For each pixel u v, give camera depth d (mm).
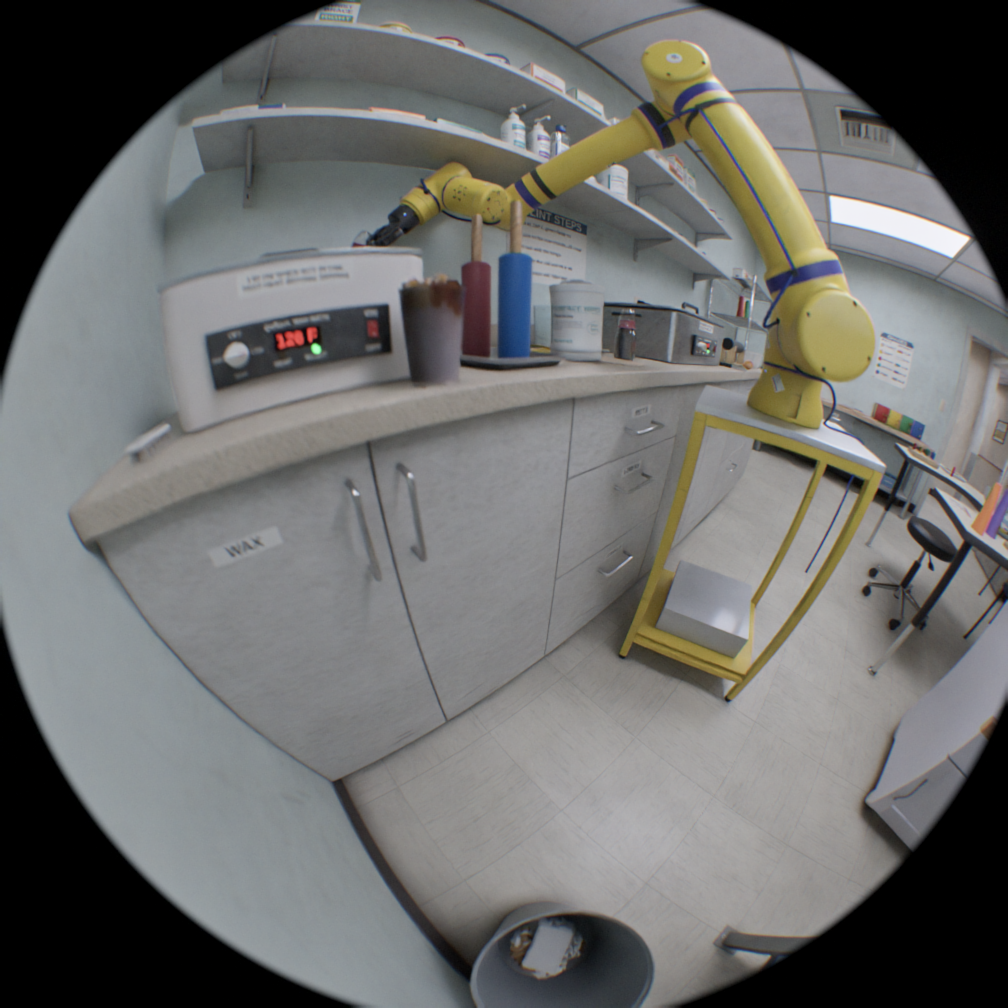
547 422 522
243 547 284
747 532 1649
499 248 890
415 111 482
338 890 214
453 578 528
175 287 186
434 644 566
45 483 85
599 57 531
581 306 602
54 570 84
